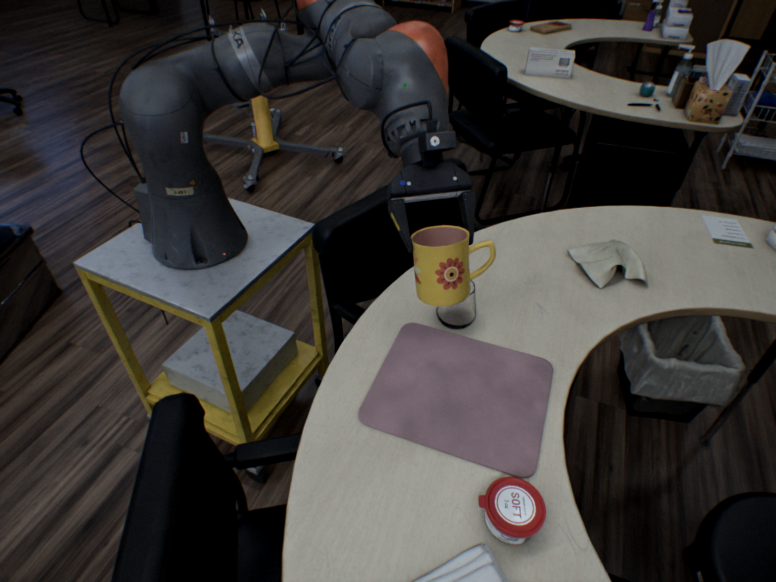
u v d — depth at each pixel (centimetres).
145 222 129.0
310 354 171.4
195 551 71.1
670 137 220.4
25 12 618.7
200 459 79.7
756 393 190.8
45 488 155.6
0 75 442.1
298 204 287.9
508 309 114.2
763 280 124.6
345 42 77.3
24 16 603.5
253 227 138.3
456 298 74.1
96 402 180.5
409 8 687.9
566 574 71.5
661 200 221.8
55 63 471.0
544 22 328.7
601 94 225.5
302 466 83.3
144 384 156.3
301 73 107.0
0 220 268.1
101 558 140.5
